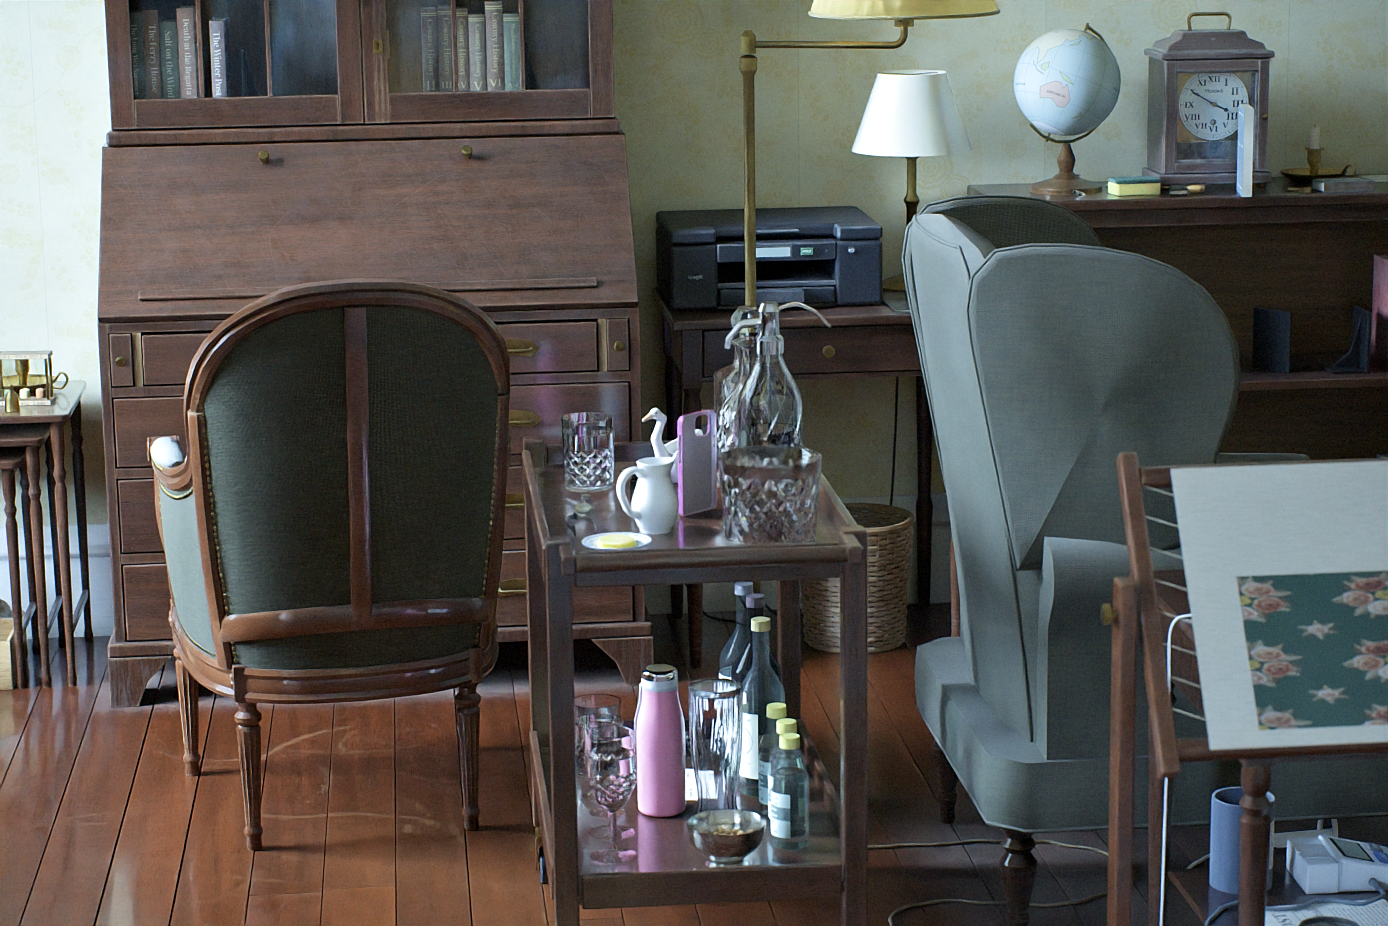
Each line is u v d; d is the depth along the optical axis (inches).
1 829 199.46
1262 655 134.92
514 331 224.52
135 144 228.95
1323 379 241.08
